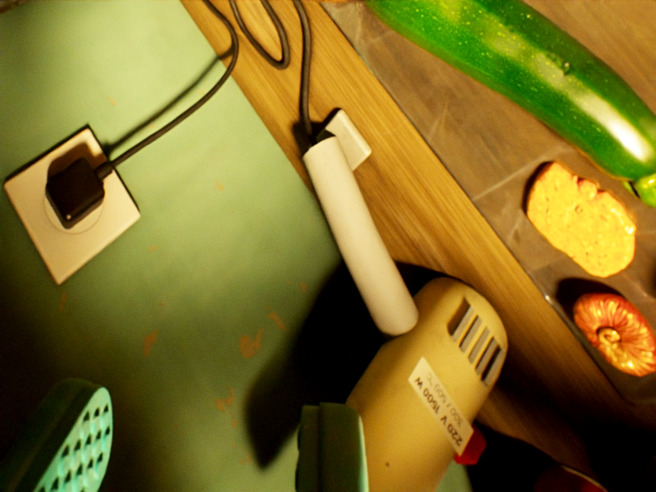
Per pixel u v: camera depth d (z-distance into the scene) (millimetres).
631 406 343
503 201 357
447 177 385
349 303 486
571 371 368
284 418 425
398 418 341
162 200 468
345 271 498
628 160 257
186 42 548
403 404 346
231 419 412
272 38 472
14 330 388
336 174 425
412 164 405
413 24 299
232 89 543
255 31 487
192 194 480
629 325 307
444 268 421
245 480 397
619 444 361
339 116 435
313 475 82
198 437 399
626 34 266
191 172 488
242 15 492
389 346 388
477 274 398
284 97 491
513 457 444
